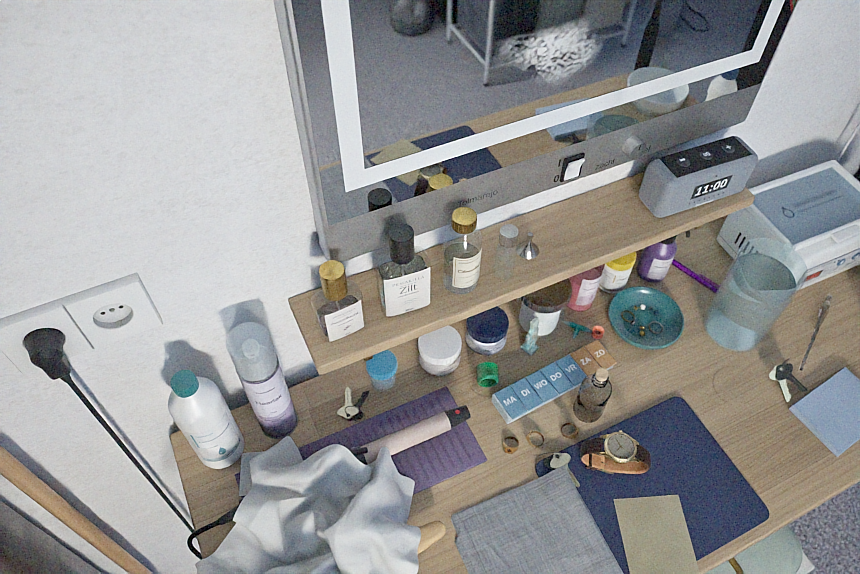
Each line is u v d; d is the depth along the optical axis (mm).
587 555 785
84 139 551
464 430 889
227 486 844
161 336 768
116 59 514
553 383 909
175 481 1017
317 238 763
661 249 989
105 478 928
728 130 976
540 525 811
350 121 611
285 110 618
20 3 455
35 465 838
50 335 667
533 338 941
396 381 937
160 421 887
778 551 1065
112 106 541
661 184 853
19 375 713
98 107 536
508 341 978
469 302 811
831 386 918
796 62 924
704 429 888
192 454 869
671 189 847
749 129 1000
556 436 887
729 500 829
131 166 589
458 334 927
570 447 873
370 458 826
